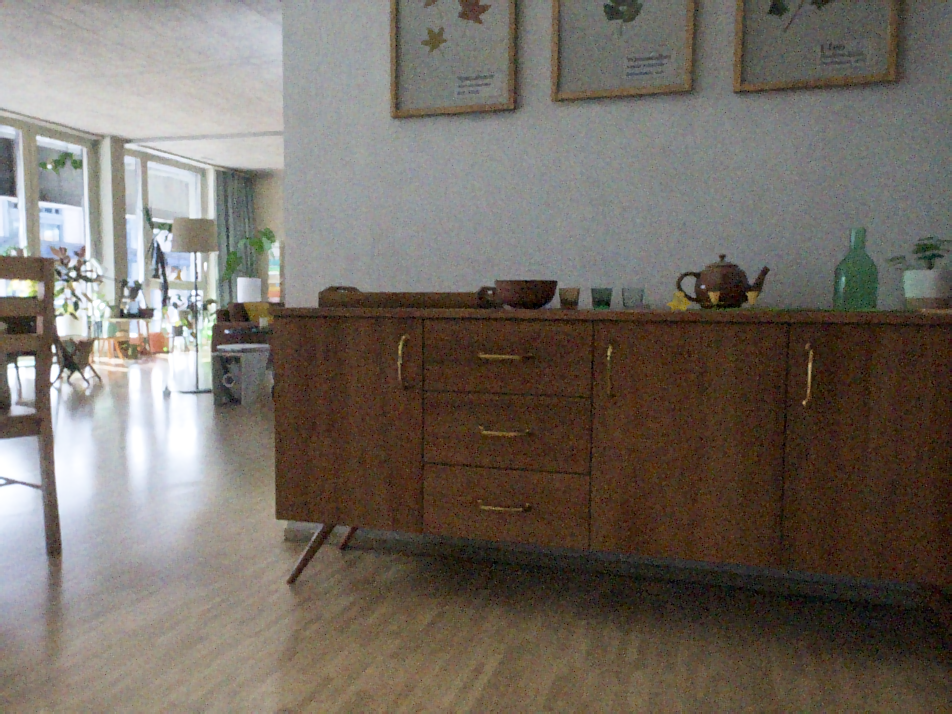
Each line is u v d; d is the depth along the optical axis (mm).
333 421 2201
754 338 1867
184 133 11003
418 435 2130
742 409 1886
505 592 2278
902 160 2139
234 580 2364
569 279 2420
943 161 2112
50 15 6457
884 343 1788
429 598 2229
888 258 2165
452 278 2528
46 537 2618
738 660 1862
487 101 2443
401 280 2579
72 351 7772
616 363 1964
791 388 1851
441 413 2107
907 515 1799
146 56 7512
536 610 2148
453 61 2466
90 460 4088
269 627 2028
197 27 6696
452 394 2094
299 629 2017
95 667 1809
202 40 7031
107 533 2829
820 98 2186
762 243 2254
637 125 2331
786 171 2223
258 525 2934
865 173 2167
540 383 2023
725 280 2088
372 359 2154
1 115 9856
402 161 2550
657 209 2331
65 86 8621
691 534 1940
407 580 2370
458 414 2093
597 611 2145
